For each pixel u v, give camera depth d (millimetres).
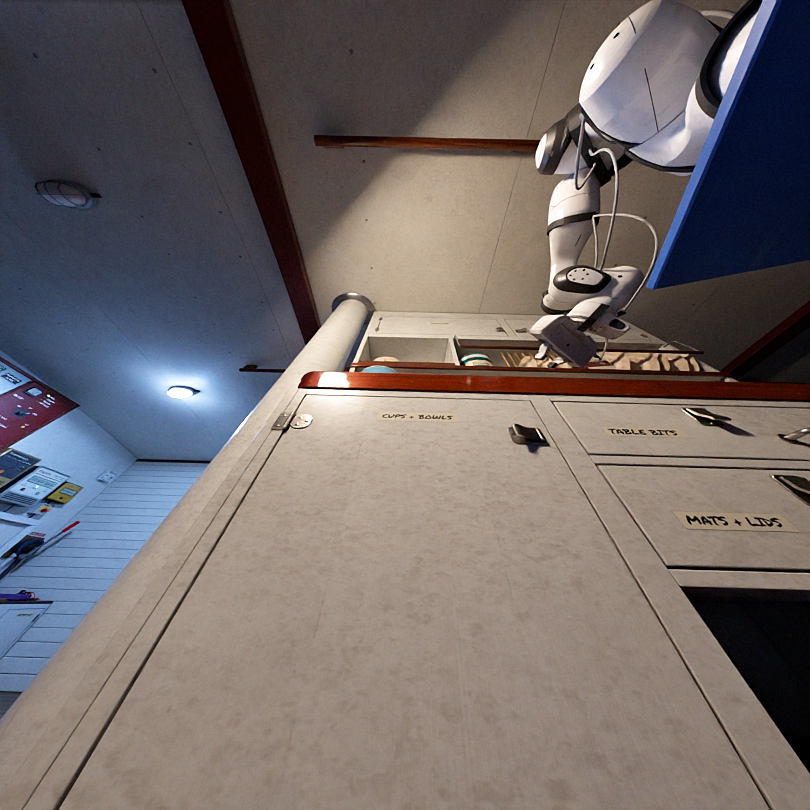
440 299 1433
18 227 1204
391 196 1078
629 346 1209
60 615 1692
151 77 841
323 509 285
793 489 316
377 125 915
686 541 265
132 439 2517
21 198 1114
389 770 154
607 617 214
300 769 153
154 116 911
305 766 154
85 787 147
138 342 1709
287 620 208
